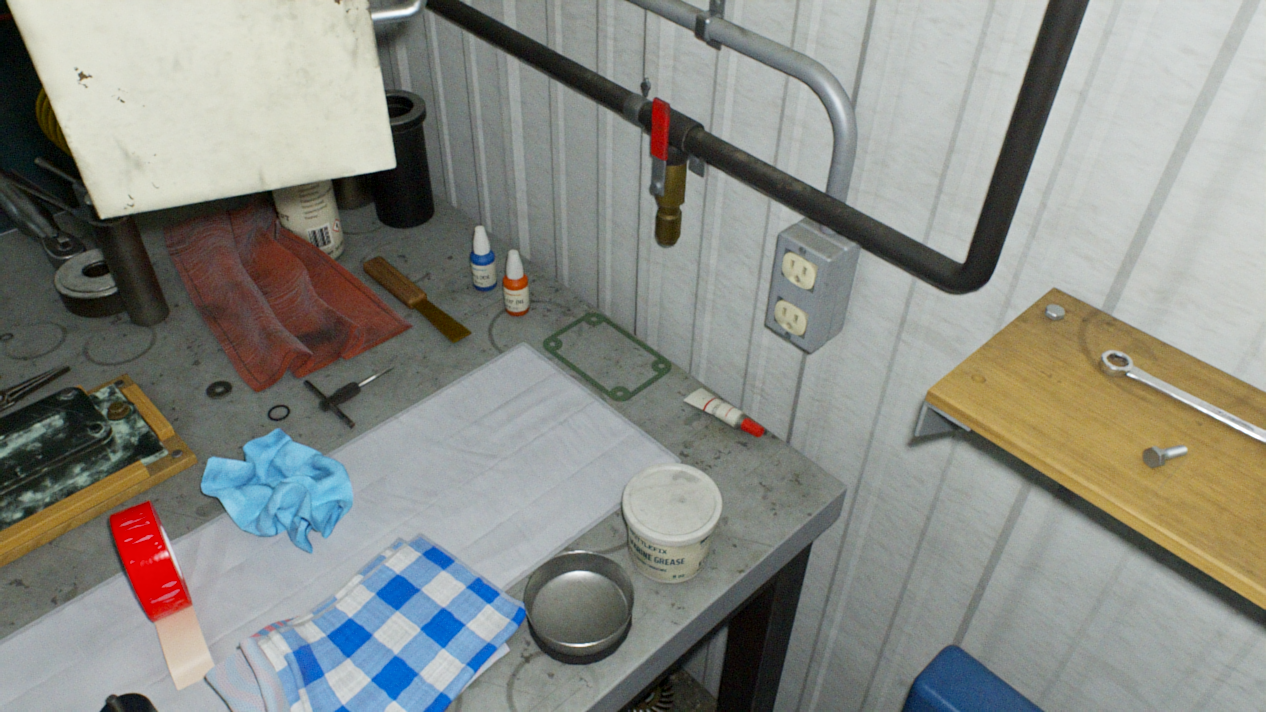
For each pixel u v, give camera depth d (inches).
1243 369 25.09
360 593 32.91
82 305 42.95
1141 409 23.59
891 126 29.56
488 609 32.74
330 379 40.88
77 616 32.57
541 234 47.36
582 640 31.82
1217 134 22.80
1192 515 21.28
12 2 19.21
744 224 36.34
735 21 32.09
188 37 20.72
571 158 42.59
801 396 38.06
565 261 46.79
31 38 19.71
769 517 35.99
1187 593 29.56
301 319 43.31
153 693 30.62
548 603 32.81
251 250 45.79
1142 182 24.83
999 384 24.13
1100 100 24.56
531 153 44.74
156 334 42.74
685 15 32.23
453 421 39.19
